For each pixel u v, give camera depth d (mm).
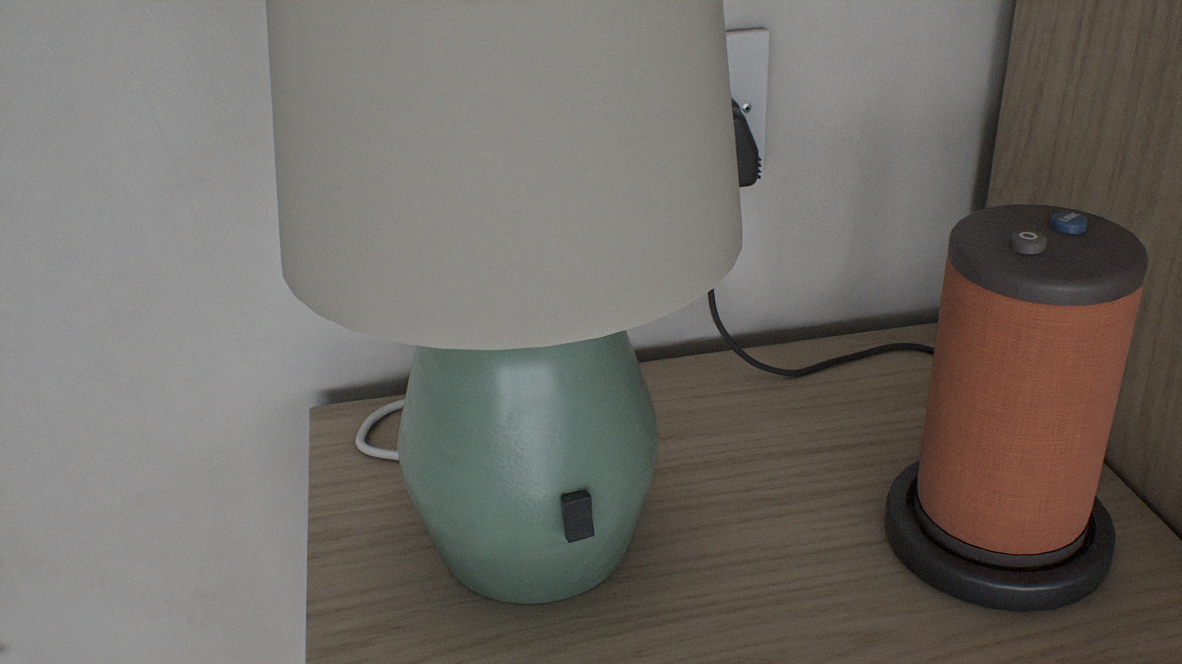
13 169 595
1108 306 452
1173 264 539
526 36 358
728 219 438
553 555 498
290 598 765
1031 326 457
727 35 631
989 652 492
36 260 621
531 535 486
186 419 685
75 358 652
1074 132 603
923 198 717
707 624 511
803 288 731
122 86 587
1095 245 469
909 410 651
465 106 366
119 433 681
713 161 420
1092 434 486
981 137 705
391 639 508
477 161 372
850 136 686
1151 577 528
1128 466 594
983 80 686
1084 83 589
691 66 396
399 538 568
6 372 648
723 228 435
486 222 381
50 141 592
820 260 724
